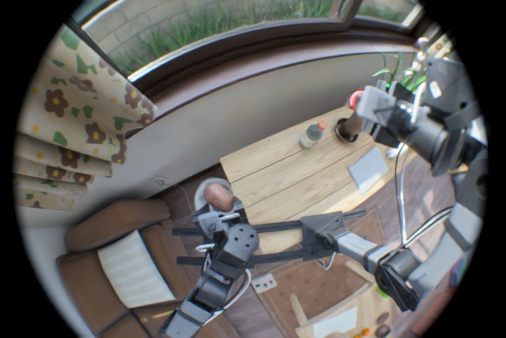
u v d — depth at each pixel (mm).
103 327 359
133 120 263
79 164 190
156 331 588
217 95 433
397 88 148
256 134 908
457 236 69
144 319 602
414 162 1215
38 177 134
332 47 391
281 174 644
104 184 532
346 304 625
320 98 771
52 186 168
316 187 635
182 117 451
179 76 349
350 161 652
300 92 625
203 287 225
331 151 659
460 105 60
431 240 1059
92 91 145
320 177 641
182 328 223
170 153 630
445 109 76
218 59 355
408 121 132
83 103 164
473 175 54
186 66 341
